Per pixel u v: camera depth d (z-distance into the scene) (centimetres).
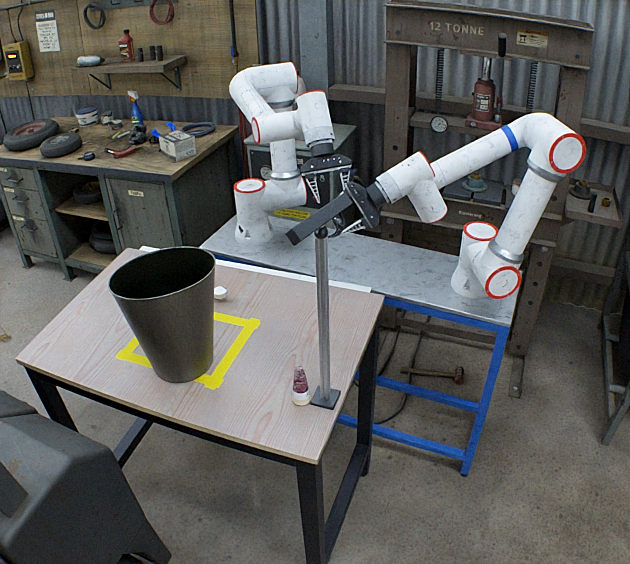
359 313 158.7
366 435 197.4
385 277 182.9
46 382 151.4
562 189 207.4
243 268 179.6
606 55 217.6
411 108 224.2
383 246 198.6
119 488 124.1
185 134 265.4
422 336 283.6
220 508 202.5
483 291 170.9
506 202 220.7
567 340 275.2
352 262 190.7
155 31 283.1
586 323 285.6
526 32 177.6
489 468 213.5
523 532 186.7
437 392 233.1
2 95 355.2
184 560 182.6
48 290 325.6
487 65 196.5
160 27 280.5
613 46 214.7
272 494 208.2
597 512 189.2
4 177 304.1
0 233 391.3
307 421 126.4
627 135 225.3
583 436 222.2
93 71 285.8
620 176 247.9
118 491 123.8
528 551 179.5
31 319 301.6
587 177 255.9
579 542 179.3
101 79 315.3
